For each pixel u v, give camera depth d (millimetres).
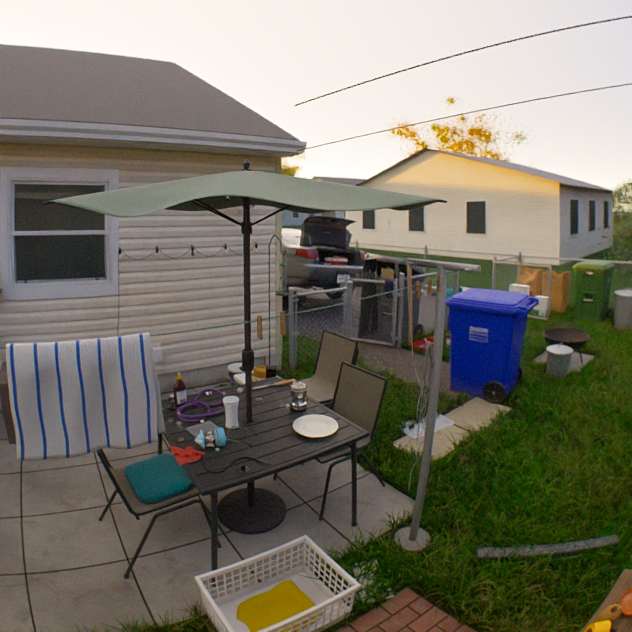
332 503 2226
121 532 1861
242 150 4168
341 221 8025
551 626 820
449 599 1270
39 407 804
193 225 4180
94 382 883
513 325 3368
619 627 302
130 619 1205
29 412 784
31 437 781
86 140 3368
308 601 1349
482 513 1866
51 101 3748
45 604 1161
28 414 782
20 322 3260
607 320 5106
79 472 2417
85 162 3625
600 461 1965
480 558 1486
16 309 3248
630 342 4105
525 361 4151
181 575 1570
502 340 3422
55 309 3437
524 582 1183
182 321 4098
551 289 6229
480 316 3609
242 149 4166
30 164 3357
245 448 1879
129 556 1666
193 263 4169
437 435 2973
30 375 791
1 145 3222
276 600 1380
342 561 1627
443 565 1477
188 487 1835
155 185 1885
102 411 898
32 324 3324
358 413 2536
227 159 4394
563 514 1682
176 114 4321
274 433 2034
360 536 1764
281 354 5048
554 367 3699
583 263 5512
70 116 3415
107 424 899
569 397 3054
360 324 5878
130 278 3825
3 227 3217
